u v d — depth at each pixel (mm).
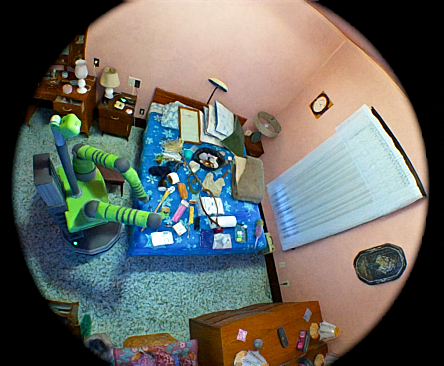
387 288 1354
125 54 1963
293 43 2049
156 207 1794
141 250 1639
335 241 1917
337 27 1825
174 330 1855
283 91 2669
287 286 2392
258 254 2827
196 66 2226
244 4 1649
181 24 1777
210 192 2059
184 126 2422
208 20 1772
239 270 2570
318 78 2371
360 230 1697
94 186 1324
